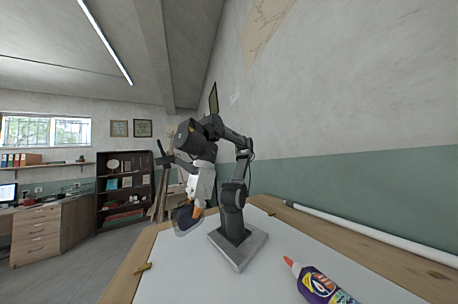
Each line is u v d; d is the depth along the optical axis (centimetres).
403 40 25.0
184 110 298.2
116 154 225.0
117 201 205.6
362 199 32.3
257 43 68.8
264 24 62.6
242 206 30.5
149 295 20.1
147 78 189.9
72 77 172.8
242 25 82.5
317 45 40.1
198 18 119.1
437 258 20.0
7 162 158.7
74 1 98.6
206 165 23.3
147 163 235.2
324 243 27.3
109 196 211.6
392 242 24.3
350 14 32.2
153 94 232.0
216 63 140.3
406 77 25.0
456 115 20.7
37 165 167.5
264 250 27.2
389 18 26.5
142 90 217.0
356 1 31.0
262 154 71.3
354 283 18.6
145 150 223.3
